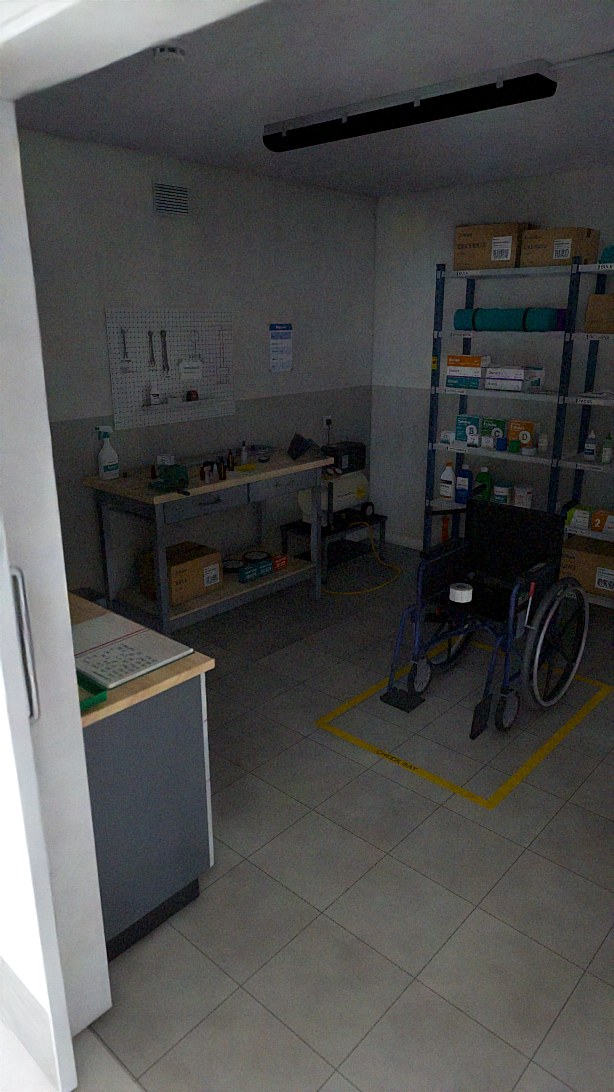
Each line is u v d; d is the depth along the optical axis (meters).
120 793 1.868
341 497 4.813
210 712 3.216
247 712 3.216
